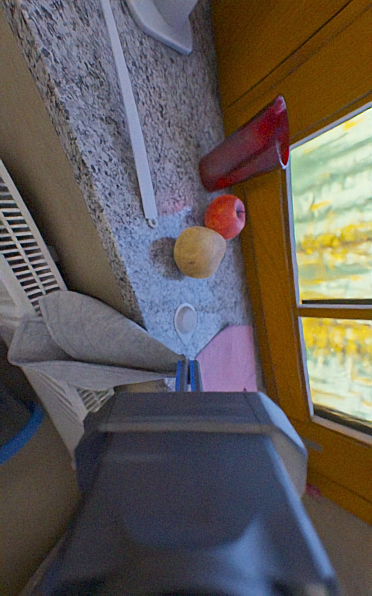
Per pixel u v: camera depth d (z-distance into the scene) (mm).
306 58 313
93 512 71
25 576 906
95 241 294
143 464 84
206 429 97
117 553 62
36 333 316
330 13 295
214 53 377
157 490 75
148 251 251
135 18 243
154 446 90
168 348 194
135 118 217
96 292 360
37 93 242
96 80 207
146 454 87
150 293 253
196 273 274
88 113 199
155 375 196
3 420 661
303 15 308
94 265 325
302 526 67
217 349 376
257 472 80
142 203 240
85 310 279
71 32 193
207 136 361
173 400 113
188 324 297
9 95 276
